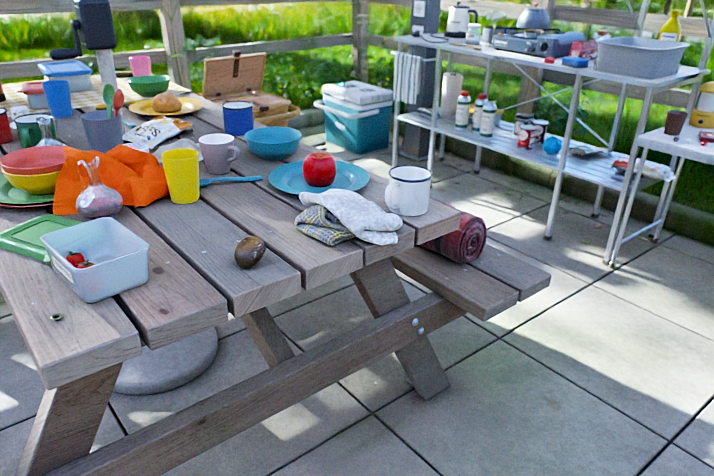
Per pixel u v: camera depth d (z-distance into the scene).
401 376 1.830
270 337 1.310
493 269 1.560
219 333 2.014
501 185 3.353
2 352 1.902
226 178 1.279
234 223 1.126
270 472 1.491
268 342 1.301
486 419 1.670
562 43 2.574
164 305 0.848
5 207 1.148
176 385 1.754
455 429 1.632
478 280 1.507
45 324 0.801
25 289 0.880
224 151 1.300
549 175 3.308
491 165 3.622
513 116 4.186
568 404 1.733
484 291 1.458
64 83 1.750
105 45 1.431
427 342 1.611
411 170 1.188
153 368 1.756
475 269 1.558
